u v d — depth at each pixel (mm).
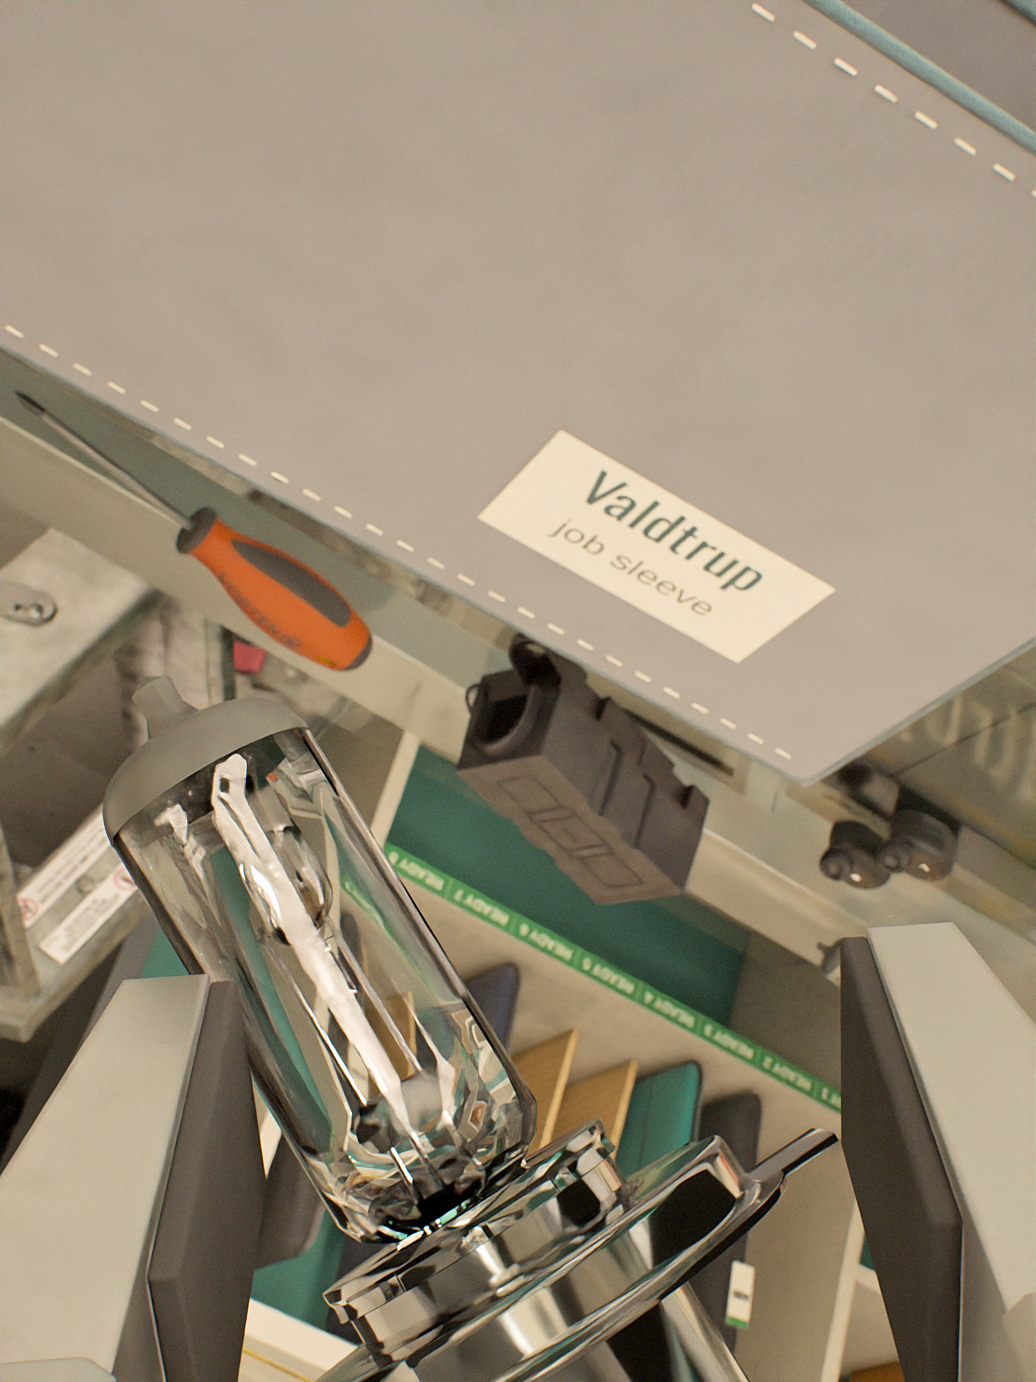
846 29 421
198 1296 124
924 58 425
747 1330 2130
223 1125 138
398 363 540
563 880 2440
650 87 446
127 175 510
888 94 431
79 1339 111
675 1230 138
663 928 2493
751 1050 2082
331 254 514
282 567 668
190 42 470
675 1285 133
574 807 688
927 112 432
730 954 2533
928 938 146
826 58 428
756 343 500
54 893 1680
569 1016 2091
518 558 595
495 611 620
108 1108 132
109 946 1678
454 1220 141
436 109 467
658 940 2482
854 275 474
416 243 503
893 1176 131
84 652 1348
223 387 567
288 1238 1798
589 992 2034
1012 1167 120
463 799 2407
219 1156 135
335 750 2189
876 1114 136
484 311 516
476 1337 133
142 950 2112
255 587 665
